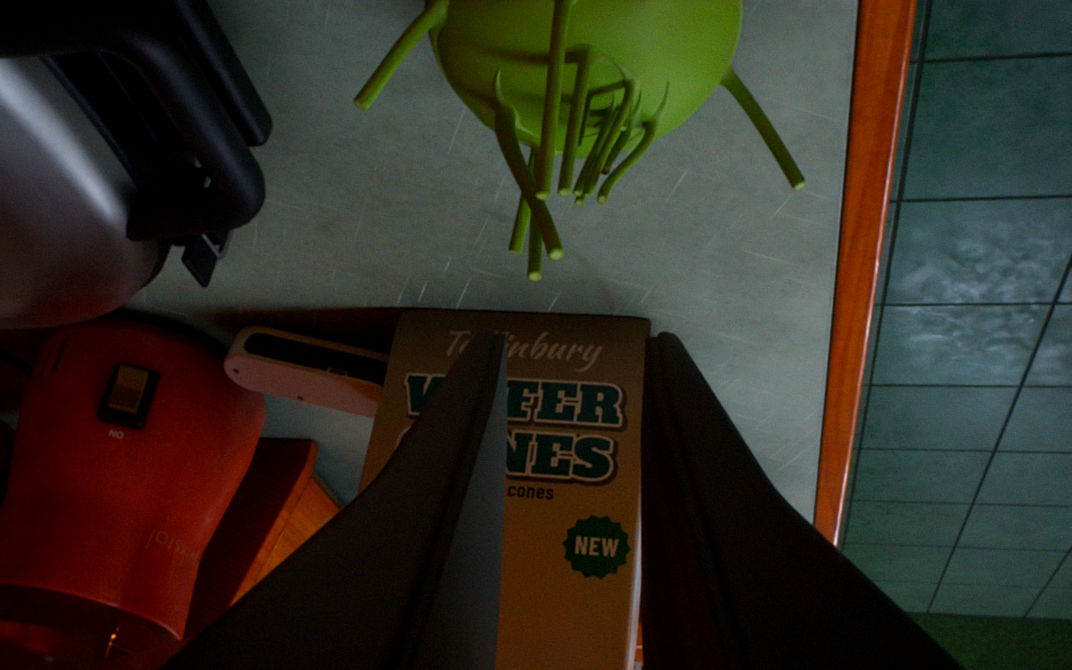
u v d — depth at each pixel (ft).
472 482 0.240
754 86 1.264
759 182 1.413
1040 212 5.573
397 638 0.184
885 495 8.875
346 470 2.482
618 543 1.525
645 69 0.960
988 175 5.388
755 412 1.968
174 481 1.863
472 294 1.748
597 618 1.469
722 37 0.980
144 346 1.898
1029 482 8.316
